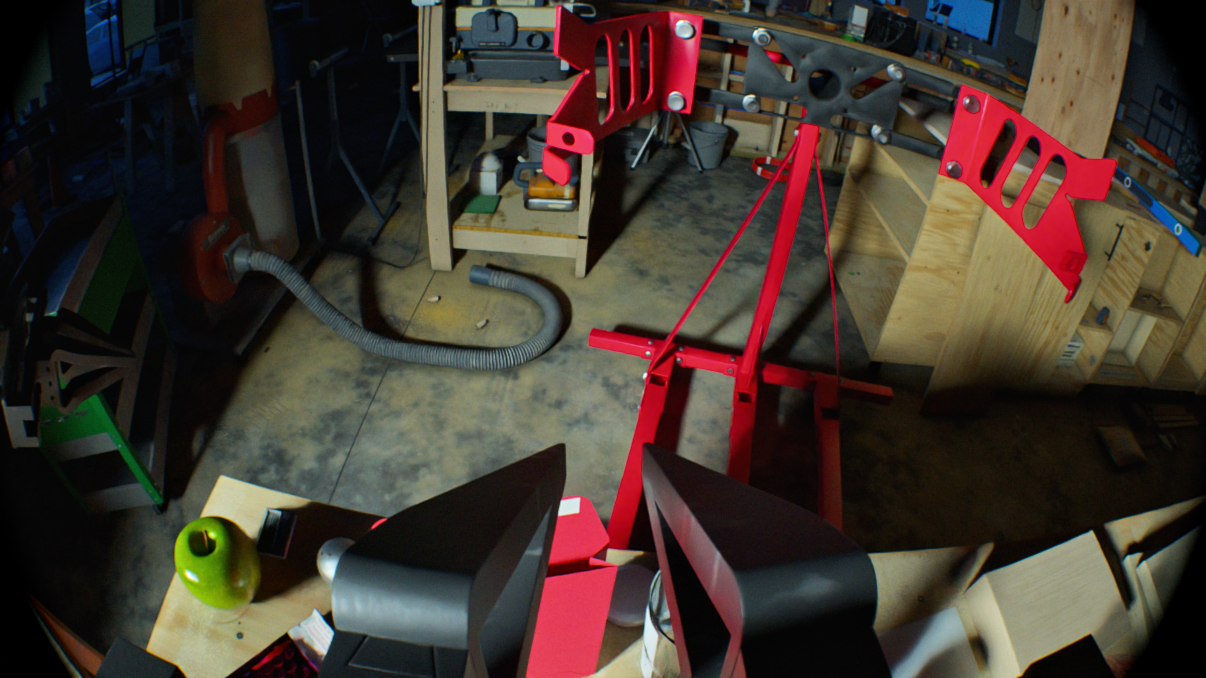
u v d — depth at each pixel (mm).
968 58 6209
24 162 1531
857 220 2476
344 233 2636
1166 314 1714
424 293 2296
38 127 3673
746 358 1832
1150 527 425
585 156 2126
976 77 3227
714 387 1994
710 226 2904
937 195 1577
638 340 1962
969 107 1019
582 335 2163
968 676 337
